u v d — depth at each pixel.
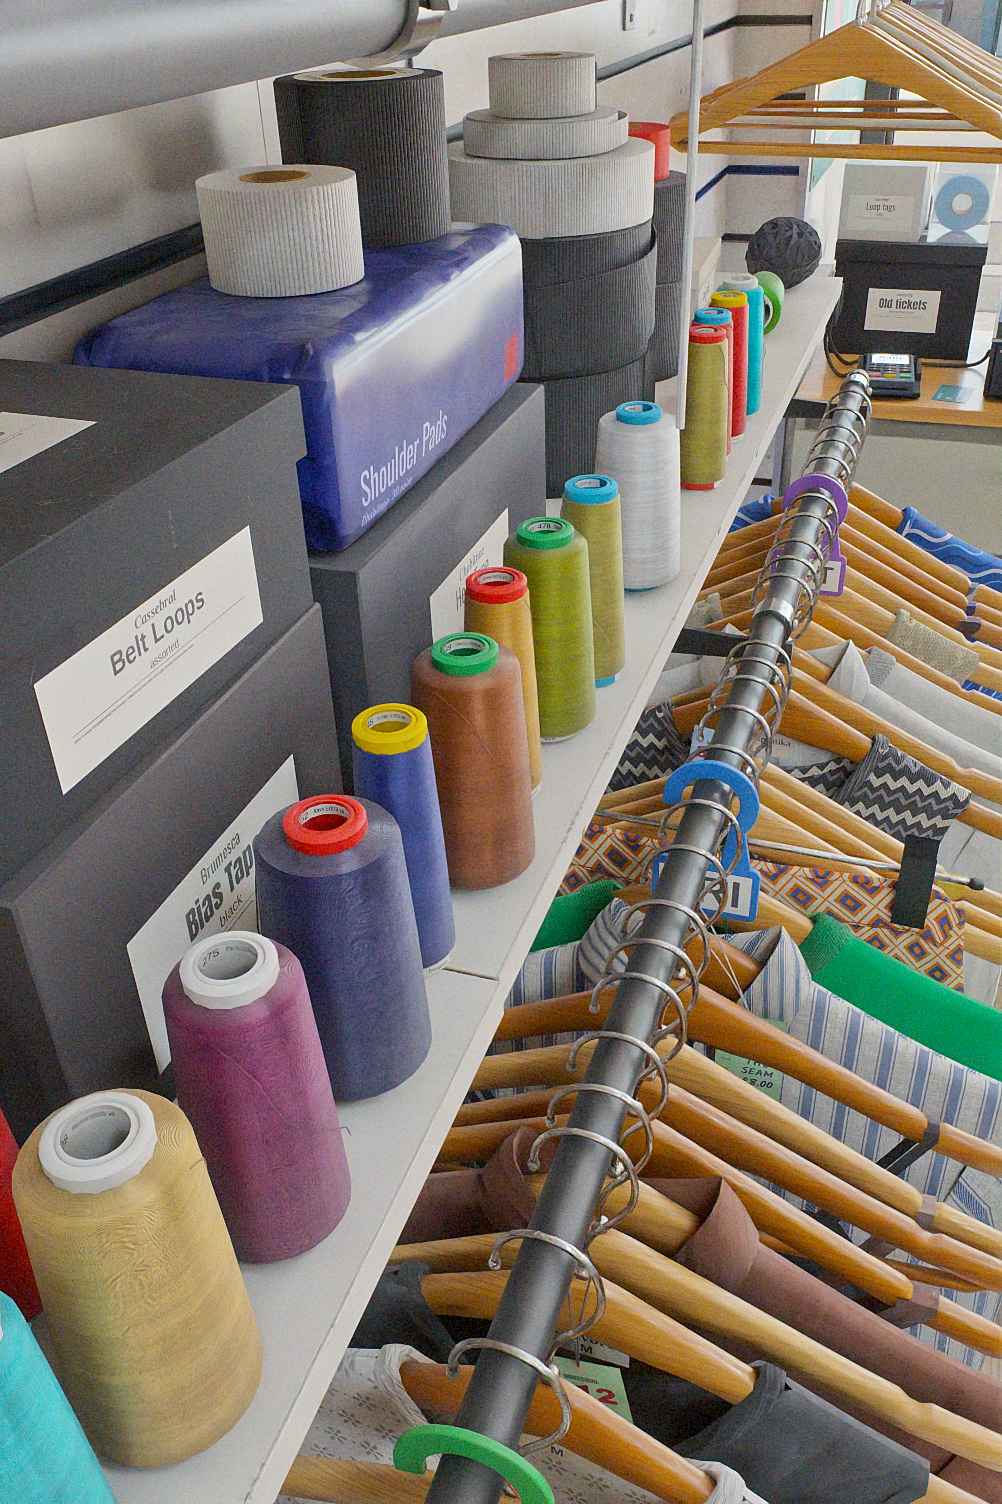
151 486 0.395
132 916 0.420
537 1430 0.600
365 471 0.549
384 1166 0.439
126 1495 0.349
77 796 0.392
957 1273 0.738
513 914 0.548
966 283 2.176
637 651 0.742
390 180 0.640
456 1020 0.496
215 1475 0.353
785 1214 0.705
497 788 0.528
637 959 0.671
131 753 0.415
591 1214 0.551
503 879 0.552
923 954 0.924
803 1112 0.885
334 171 0.586
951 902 0.897
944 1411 0.652
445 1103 0.464
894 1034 0.835
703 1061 0.755
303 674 0.512
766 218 2.005
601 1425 0.577
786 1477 0.647
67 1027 0.394
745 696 0.892
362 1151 0.444
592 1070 0.609
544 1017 0.845
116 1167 0.303
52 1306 0.319
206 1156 0.379
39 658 0.365
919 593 1.371
